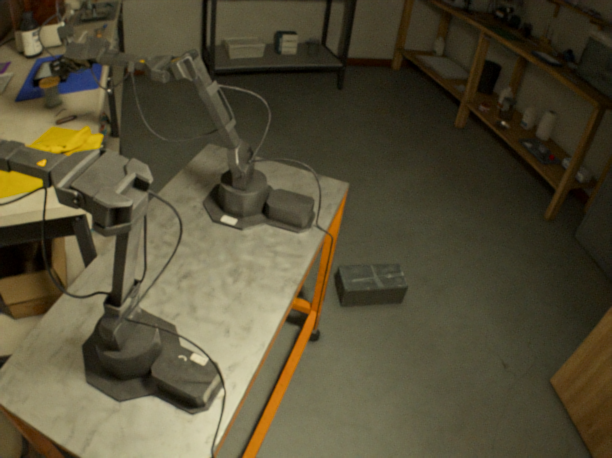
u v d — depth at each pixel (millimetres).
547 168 2780
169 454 717
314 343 1875
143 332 804
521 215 2740
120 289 675
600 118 2212
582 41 2658
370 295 2009
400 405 1694
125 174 563
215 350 891
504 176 3071
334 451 1529
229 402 810
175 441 737
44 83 1281
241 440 1523
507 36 2829
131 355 764
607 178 2308
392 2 3908
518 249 2481
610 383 1452
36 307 1479
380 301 2052
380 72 4234
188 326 925
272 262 1089
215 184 1290
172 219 1162
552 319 2101
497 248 2464
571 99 2907
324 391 1712
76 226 1079
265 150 2922
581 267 2433
